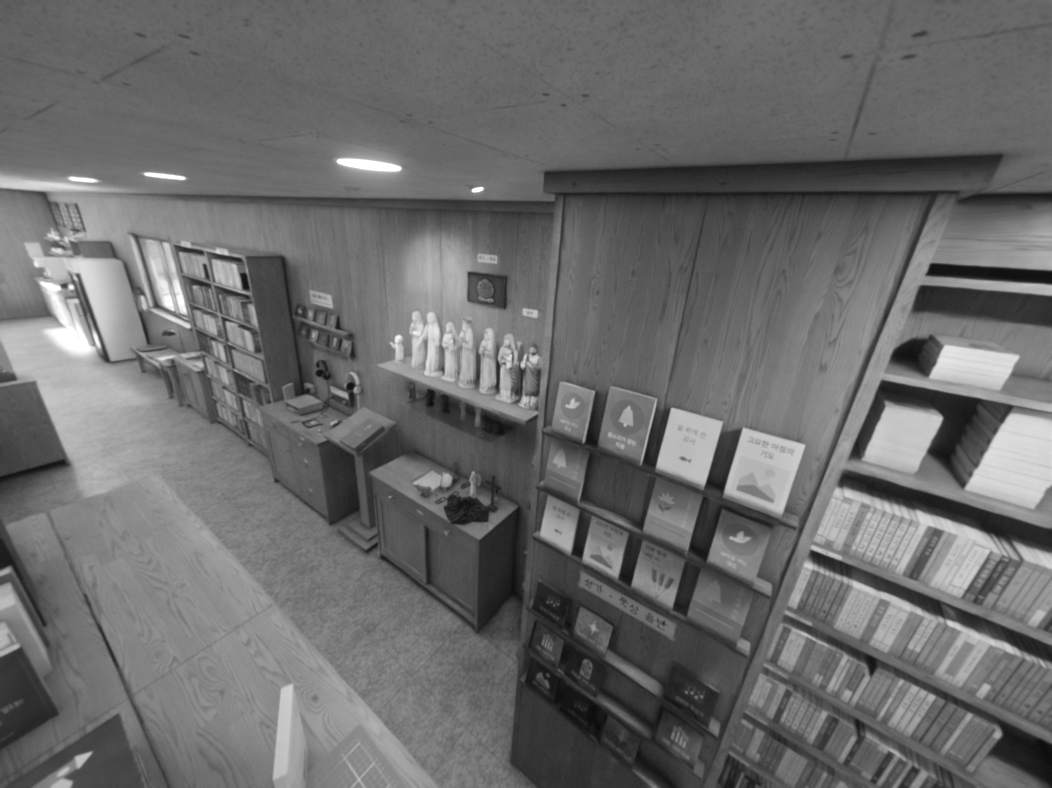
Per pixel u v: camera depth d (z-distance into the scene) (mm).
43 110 783
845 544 1358
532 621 1652
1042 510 1098
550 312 1199
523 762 1988
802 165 759
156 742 767
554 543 1391
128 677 869
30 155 1630
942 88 399
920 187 680
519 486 2661
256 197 3603
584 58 380
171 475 4090
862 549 1334
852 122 514
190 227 4744
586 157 839
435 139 768
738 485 976
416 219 2559
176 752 755
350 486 3633
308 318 3624
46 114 817
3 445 3763
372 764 752
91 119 830
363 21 341
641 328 1054
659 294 1004
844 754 1553
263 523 3531
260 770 737
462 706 2279
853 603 1396
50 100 699
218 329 4367
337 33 366
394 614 2786
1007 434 1092
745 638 1117
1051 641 1116
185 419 5200
